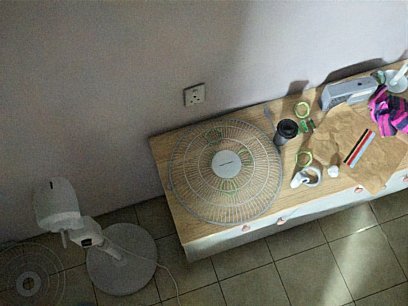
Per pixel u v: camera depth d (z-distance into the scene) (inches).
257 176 61.32
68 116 50.86
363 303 86.00
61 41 38.54
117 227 91.04
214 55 49.19
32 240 91.01
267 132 64.00
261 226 71.64
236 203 59.79
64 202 46.97
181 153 62.72
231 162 59.46
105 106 51.57
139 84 49.56
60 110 49.06
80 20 36.91
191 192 60.42
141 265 87.76
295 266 88.82
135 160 70.75
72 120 52.02
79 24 37.32
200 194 60.30
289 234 91.39
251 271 88.45
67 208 46.86
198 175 59.07
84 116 52.10
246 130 64.14
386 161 62.12
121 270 87.15
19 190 66.21
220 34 45.76
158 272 88.41
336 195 67.71
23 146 53.90
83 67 43.11
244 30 46.57
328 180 61.06
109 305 85.95
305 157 62.43
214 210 59.41
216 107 62.28
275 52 53.24
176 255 89.74
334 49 57.81
